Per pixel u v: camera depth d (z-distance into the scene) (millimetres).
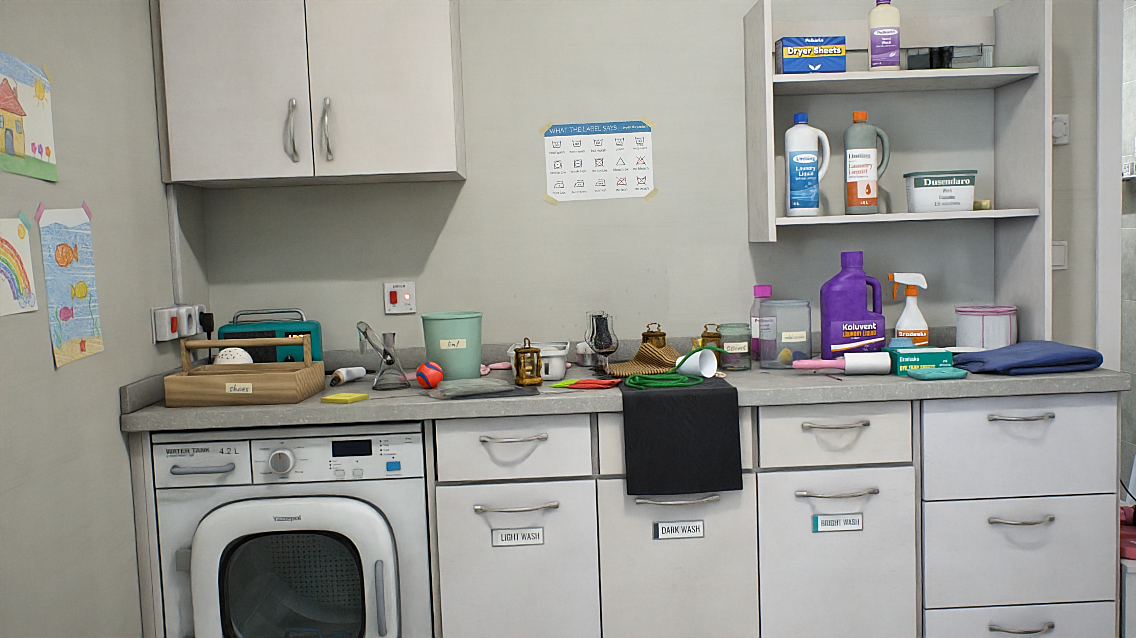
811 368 2418
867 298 2888
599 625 2296
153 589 2278
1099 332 2899
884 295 2888
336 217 2827
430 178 2706
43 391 1881
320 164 2495
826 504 2289
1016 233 2745
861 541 2298
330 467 2264
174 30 2460
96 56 2164
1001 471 2294
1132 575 2342
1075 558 2315
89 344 2073
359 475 2267
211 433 2250
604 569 2286
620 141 2831
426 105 2491
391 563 2257
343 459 2263
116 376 2203
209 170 2488
